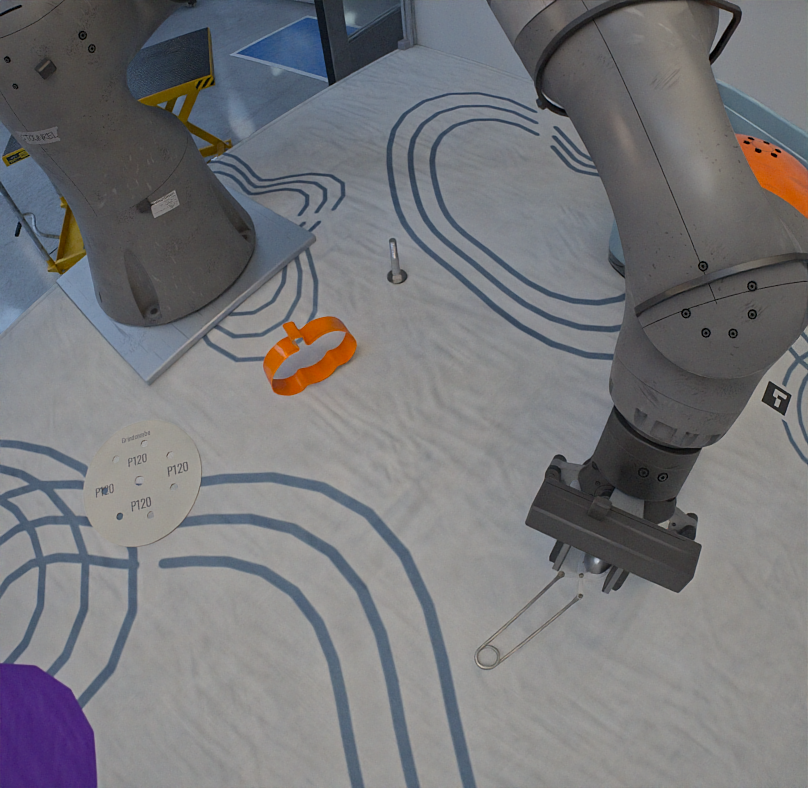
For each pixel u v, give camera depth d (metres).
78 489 0.576
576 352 0.621
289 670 0.468
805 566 0.466
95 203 0.544
